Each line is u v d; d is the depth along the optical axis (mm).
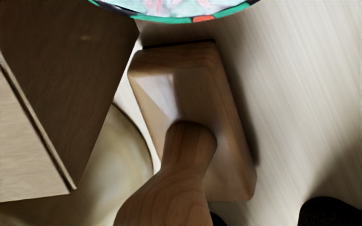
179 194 279
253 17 301
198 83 301
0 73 234
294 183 344
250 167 330
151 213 273
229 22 304
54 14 259
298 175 341
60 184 256
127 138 339
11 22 238
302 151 333
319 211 339
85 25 276
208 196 333
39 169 254
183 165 298
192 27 308
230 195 331
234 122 316
